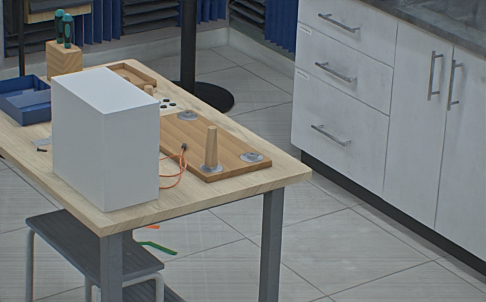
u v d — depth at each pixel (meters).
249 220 4.934
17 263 4.588
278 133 5.637
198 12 6.339
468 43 4.355
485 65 4.345
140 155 3.279
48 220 3.883
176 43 6.365
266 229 3.617
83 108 3.255
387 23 4.701
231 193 3.408
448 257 4.747
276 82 6.139
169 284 4.505
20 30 5.198
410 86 4.666
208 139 3.443
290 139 5.587
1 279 4.490
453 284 4.581
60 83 3.333
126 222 3.250
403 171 4.791
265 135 5.613
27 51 5.885
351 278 4.589
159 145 3.602
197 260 4.657
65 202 3.338
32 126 3.716
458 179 4.563
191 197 3.372
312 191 5.166
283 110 5.857
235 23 6.470
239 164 3.511
